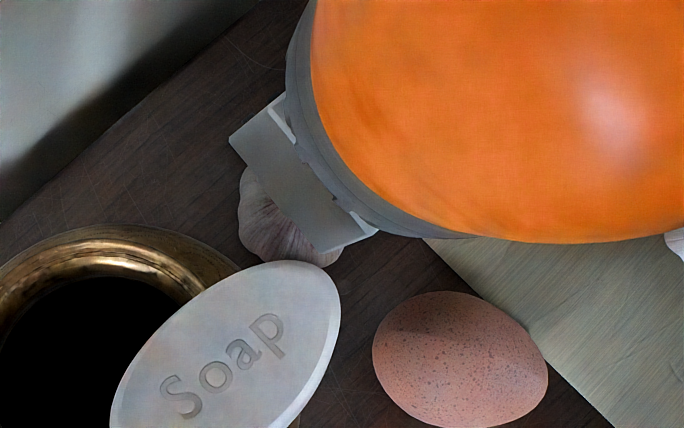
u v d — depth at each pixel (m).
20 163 0.626
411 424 0.576
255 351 0.429
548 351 0.575
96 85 0.619
